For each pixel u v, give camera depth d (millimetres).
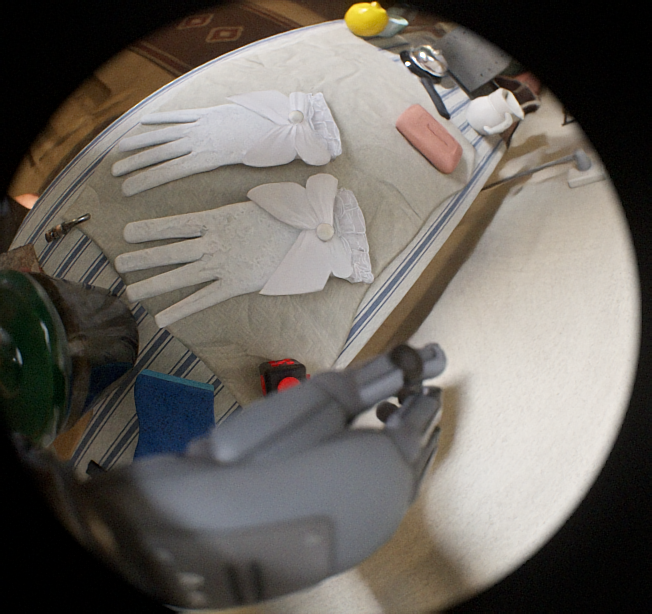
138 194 219
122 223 216
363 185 284
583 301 191
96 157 201
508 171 546
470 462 193
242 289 237
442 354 106
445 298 415
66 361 87
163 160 220
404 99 302
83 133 831
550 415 159
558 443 136
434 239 313
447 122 326
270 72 250
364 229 266
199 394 213
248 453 57
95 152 200
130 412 221
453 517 162
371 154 288
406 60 303
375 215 288
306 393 74
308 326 269
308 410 69
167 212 229
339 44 277
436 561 137
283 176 260
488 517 139
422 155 309
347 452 63
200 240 228
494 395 225
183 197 233
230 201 246
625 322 131
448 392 278
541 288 257
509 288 307
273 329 259
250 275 237
